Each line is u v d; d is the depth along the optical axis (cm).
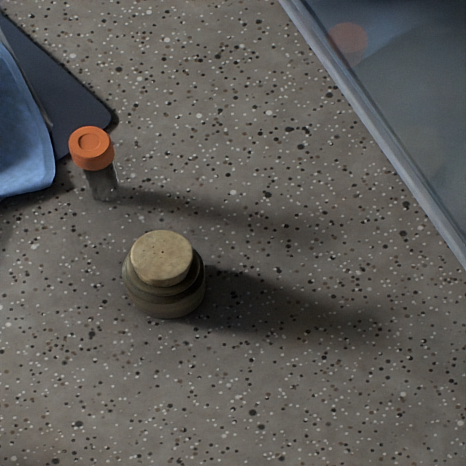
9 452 51.2
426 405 51.1
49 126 53.9
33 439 51.3
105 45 55.0
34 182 52.8
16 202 53.5
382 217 52.9
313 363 51.6
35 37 55.2
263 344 51.8
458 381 51.2
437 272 52.3
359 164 53.4
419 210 52.9
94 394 51.6
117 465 50.9
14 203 53.5
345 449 50.8
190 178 53.5
